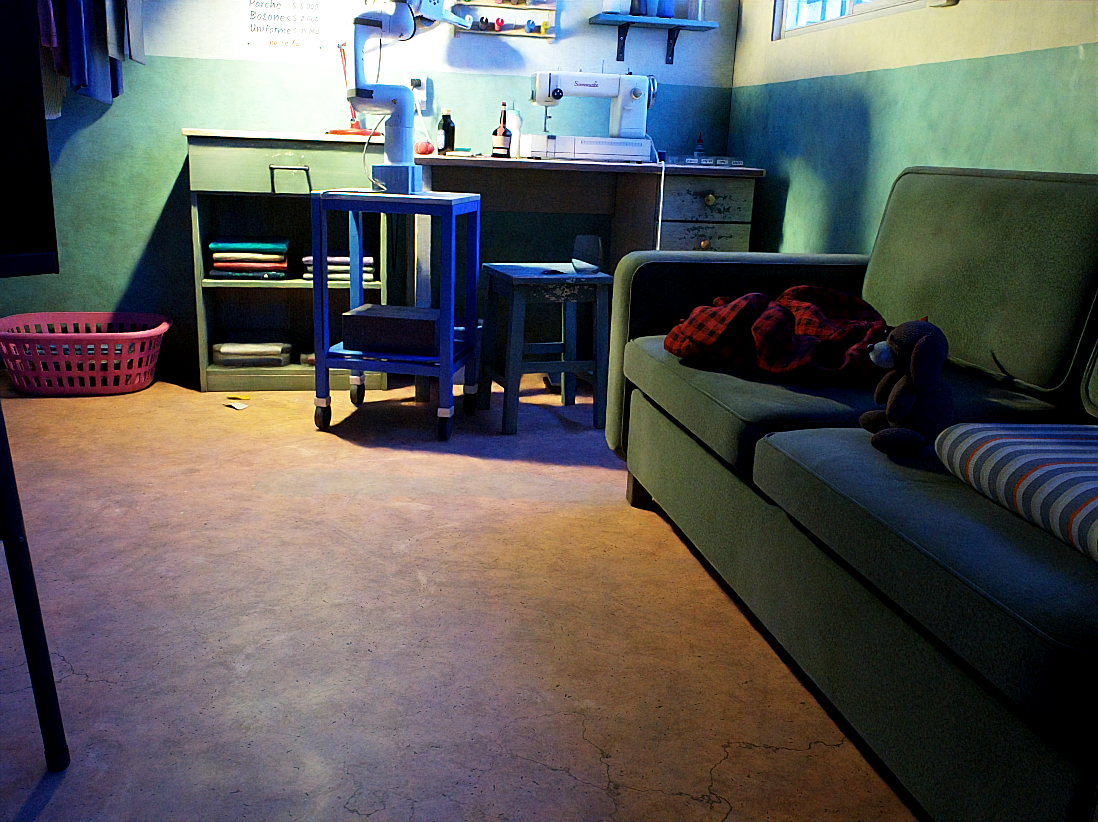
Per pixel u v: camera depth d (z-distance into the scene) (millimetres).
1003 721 940
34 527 2012
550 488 2366
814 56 2921
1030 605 895
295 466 2450
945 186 1902
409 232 3379
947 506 1120
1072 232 1580
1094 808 819
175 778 1251
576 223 3551
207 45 3157
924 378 1249
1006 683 888
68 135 3144
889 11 2581
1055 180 1662
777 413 1497
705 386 1672
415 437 2728
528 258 3548
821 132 2882
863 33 2646
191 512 2125
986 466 1106
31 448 2500
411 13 2602
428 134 3364
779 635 1420
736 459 1500
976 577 962
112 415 2816
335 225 3375
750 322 1732
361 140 2965
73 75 2661
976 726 979
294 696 1446
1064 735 894
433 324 2689
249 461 2473
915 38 2409
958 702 1007
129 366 3290
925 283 1906
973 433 1169
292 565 1883
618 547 2035
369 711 1415
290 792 1233
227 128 3234
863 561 1129
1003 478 1075
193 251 2985
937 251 1895
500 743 1352
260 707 1414
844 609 1234
